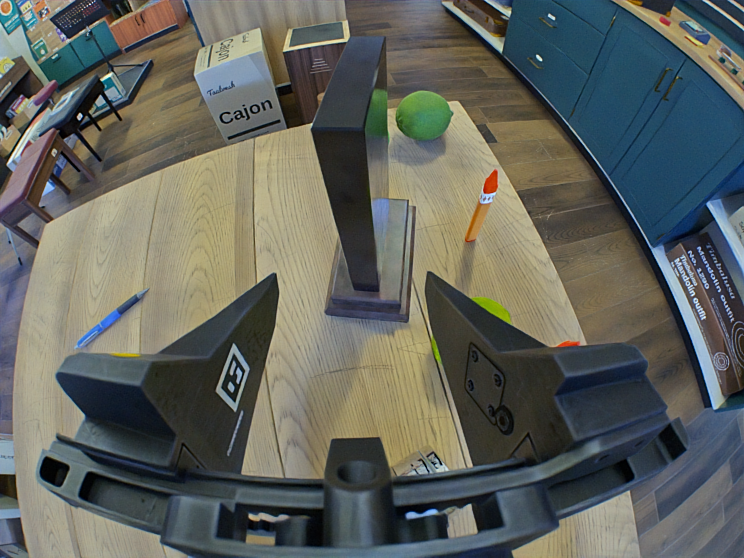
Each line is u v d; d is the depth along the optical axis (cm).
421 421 24.2
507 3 152.5
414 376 25.9
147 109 184.6
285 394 25.4
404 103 33.5
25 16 146.5
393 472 18.9
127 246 32.7
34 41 181.3
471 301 10.2
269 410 24.8
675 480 75.0
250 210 33.9
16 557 36.9
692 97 66.1
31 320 28.3
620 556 16.7
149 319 28.5
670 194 90.9
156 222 34.0
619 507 19.1
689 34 67.5
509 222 32.2
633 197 111.9
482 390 8.4
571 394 5.4
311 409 24.8
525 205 130.8
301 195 34.5
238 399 8.4
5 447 58.7
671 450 5.3
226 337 7.8
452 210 33.0
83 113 136.5
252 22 121.9
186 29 265.5
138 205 35.6
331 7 126.3
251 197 34.7
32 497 17.6
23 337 27.1
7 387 93.0
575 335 26.7
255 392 9.8
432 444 23.4
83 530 17.4
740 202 76.2
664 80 74.9
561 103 140.0
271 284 11.3
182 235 32.9
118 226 34.2
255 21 121.9
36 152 102.7
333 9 127.6
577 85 123.0
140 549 17.8
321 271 30.3
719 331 80.2
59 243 33.9
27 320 28.3
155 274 30.8
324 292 29.4
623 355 5.4
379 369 26.2
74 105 126.2
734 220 69.3
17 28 157.5
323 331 27.8
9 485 60.0
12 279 124.1
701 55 55.7
